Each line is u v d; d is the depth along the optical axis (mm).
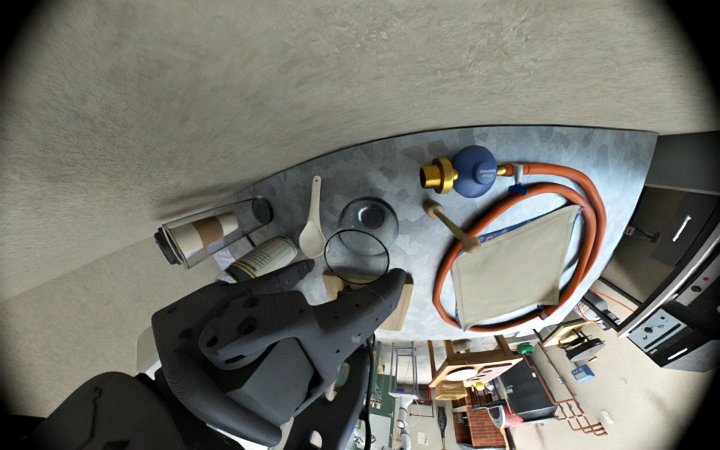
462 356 680
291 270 91
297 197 212
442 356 1876
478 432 1070
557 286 129
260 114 51
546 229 115
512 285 164
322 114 70
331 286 253
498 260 158
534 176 102
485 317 207
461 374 654
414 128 123
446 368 657
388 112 81
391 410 2096
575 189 81
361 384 88
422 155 142
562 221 101
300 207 218
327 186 191
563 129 65
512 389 864
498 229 144
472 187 115
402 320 246
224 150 69
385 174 164
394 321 253
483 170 96
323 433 56
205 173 89
